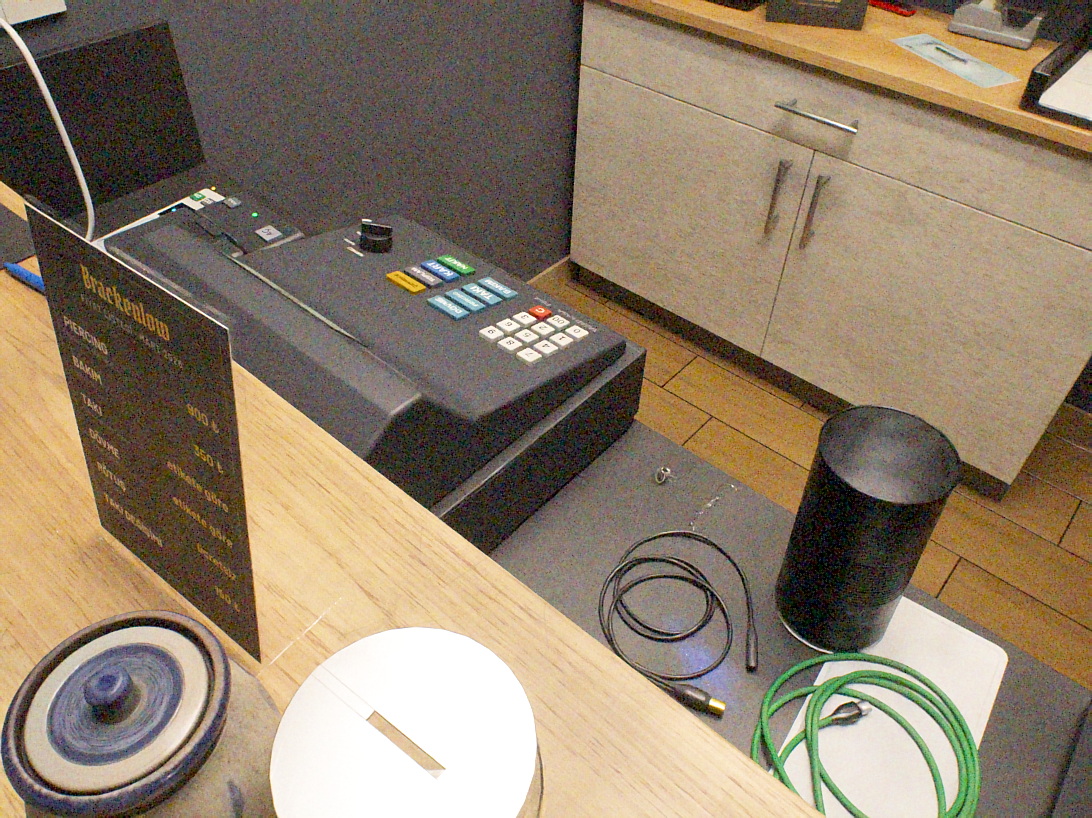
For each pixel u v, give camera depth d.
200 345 0.341
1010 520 1.806
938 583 1.683
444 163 1.791
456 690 0.305
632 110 1.895
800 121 1.639
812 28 1.611
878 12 1.684
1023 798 0.641
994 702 0.697
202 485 0.394
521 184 2.032
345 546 0.504
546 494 0.825
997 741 0.673
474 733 0.294
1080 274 1.441
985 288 1.564
